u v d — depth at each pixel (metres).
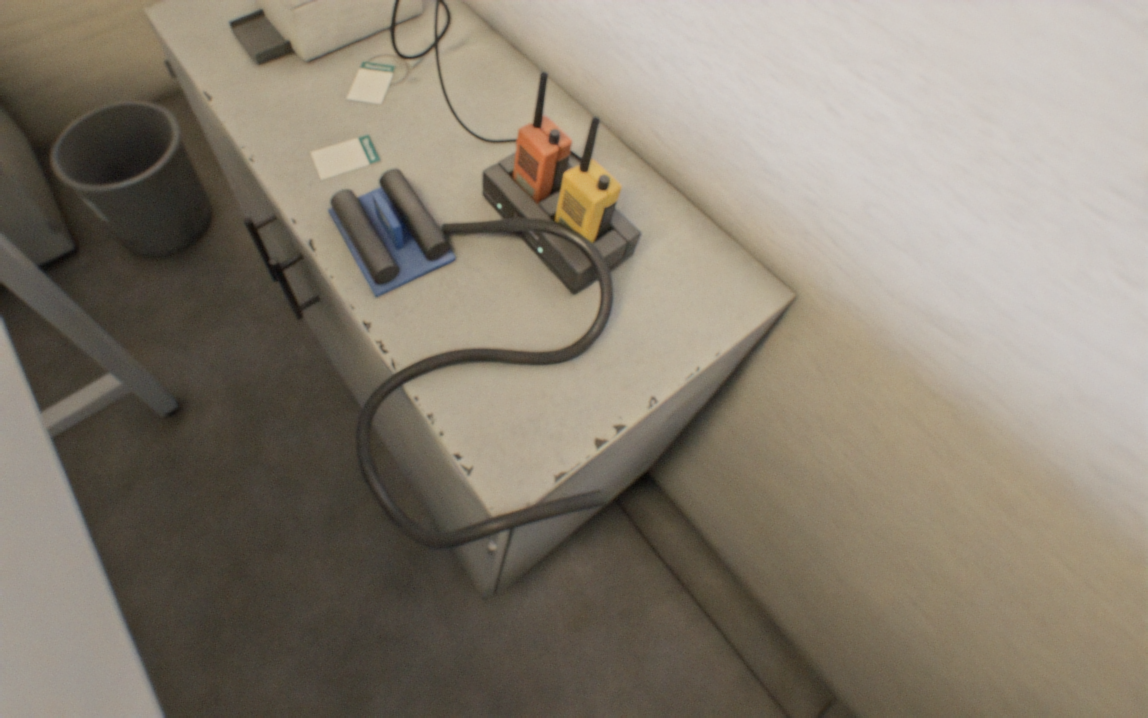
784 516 1.043
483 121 0.924
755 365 0.909
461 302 0.756
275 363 1.567
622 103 0.867
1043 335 0.550
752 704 1.195
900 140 0.570
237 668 1.217
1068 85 0.449
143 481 1.408
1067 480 0.598
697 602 1.288
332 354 1.373
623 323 0.743
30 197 1.521
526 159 0.748
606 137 0.909
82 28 1.791
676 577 1.313
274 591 1.291
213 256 1.740
